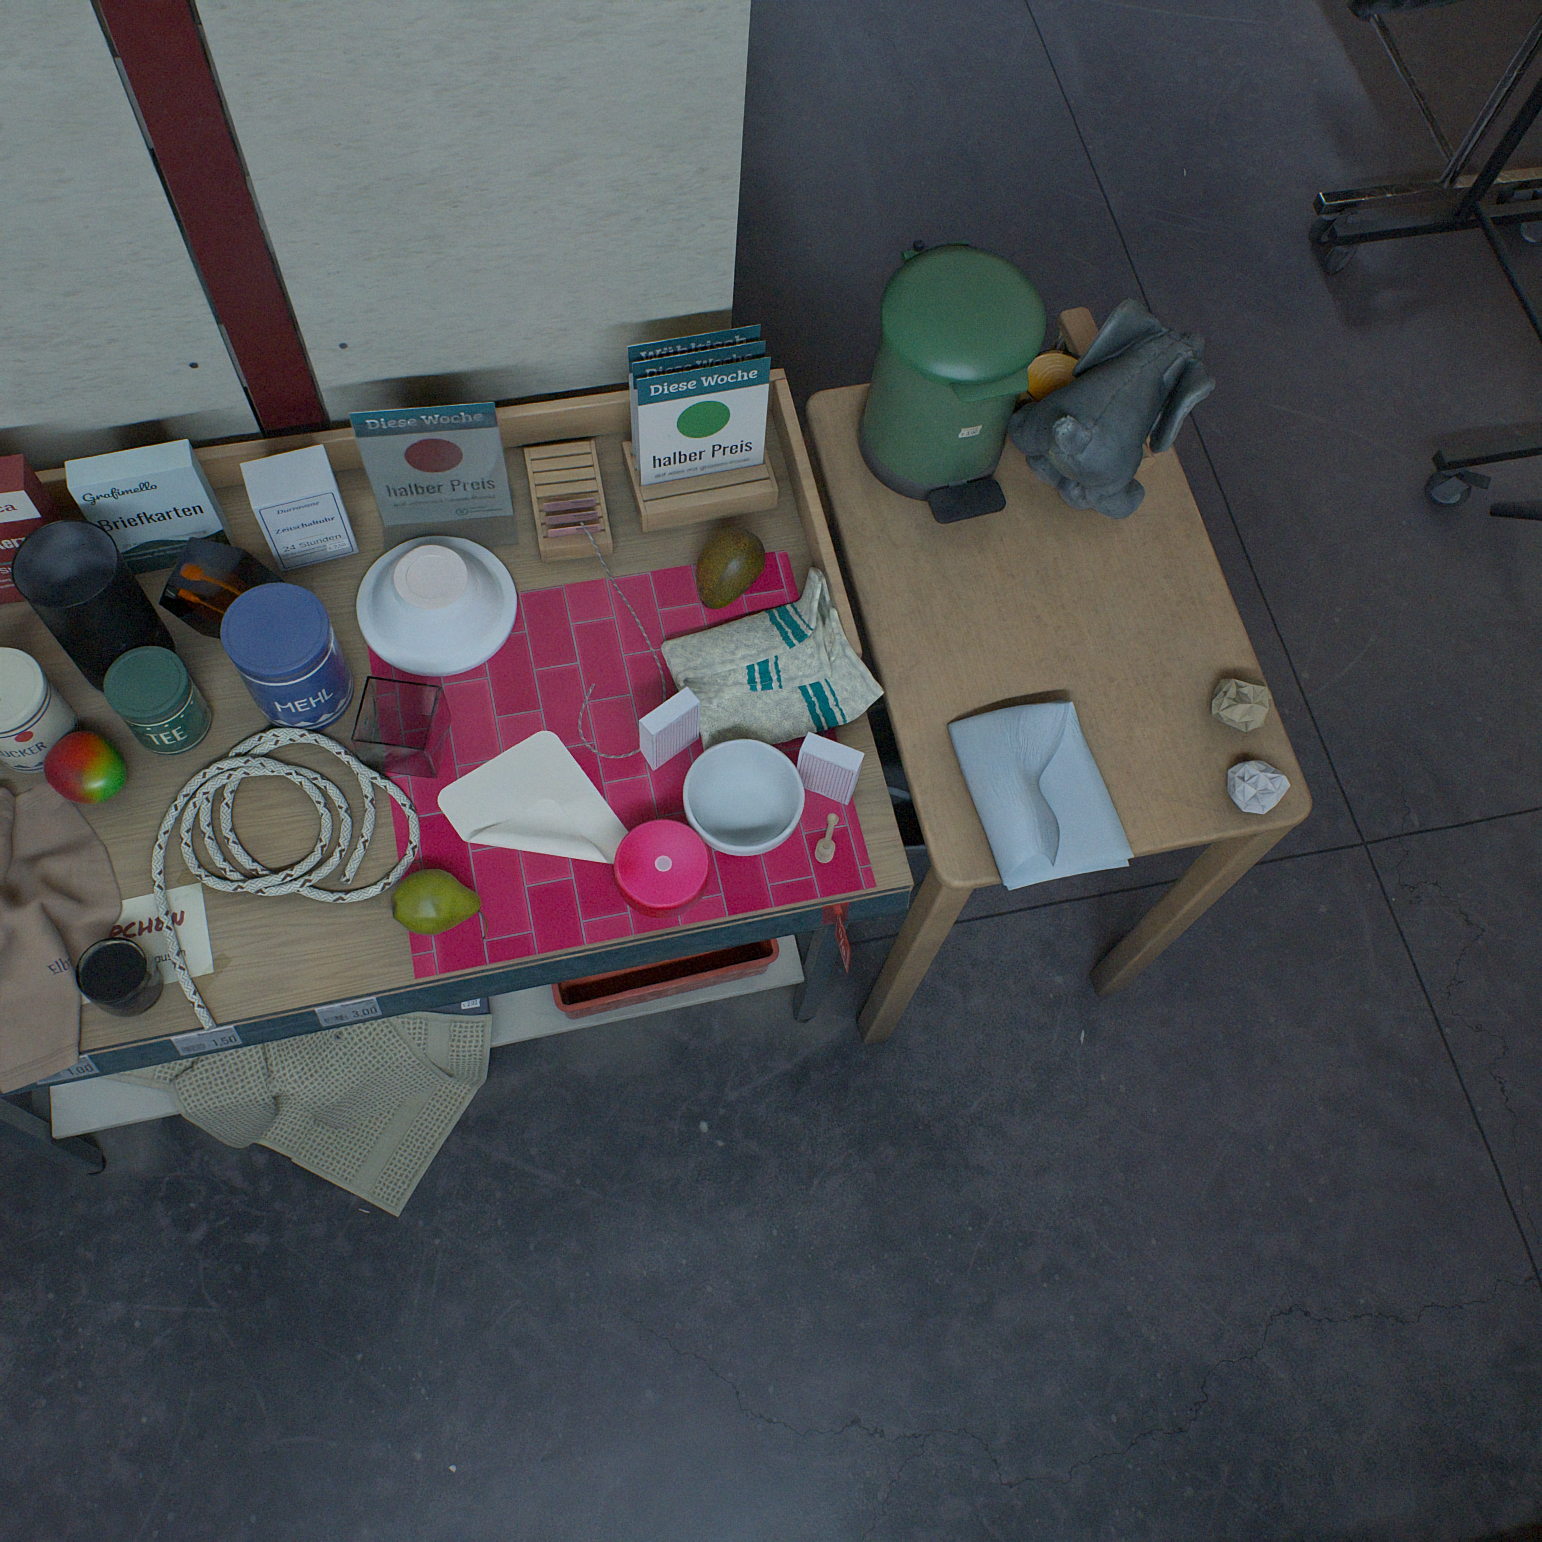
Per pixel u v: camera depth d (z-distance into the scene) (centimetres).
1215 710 170.9
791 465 180.0
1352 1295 223.0
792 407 179.8
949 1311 218.2
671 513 176.3
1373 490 280.3
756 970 209.8
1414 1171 230.9
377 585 169.8
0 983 150.6
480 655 169.3
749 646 169.8
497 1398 209.6
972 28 320.3
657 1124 225.6
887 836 165.3
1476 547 276.8
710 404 167.2
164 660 156.7
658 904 152.7
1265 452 282.1
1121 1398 215.2
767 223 295.6
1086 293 294.1
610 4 135.8
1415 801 255.6
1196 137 312.3
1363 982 242.3
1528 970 245.0
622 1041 230.1
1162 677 174.4
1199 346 183.5
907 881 163.4
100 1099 200.7
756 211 296.6
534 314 169.9
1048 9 324.2
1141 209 303.5
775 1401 211.9
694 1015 232.5
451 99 141.3
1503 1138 233.9
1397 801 255.4
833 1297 217.8
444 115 142.8
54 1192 216.2
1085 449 166.3
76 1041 149.9
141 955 148.4
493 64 138.8
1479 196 284.8
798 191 299.3
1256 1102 233.4
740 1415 210.9
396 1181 219.7
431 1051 205.1
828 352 284.4
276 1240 215.8
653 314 174.3
